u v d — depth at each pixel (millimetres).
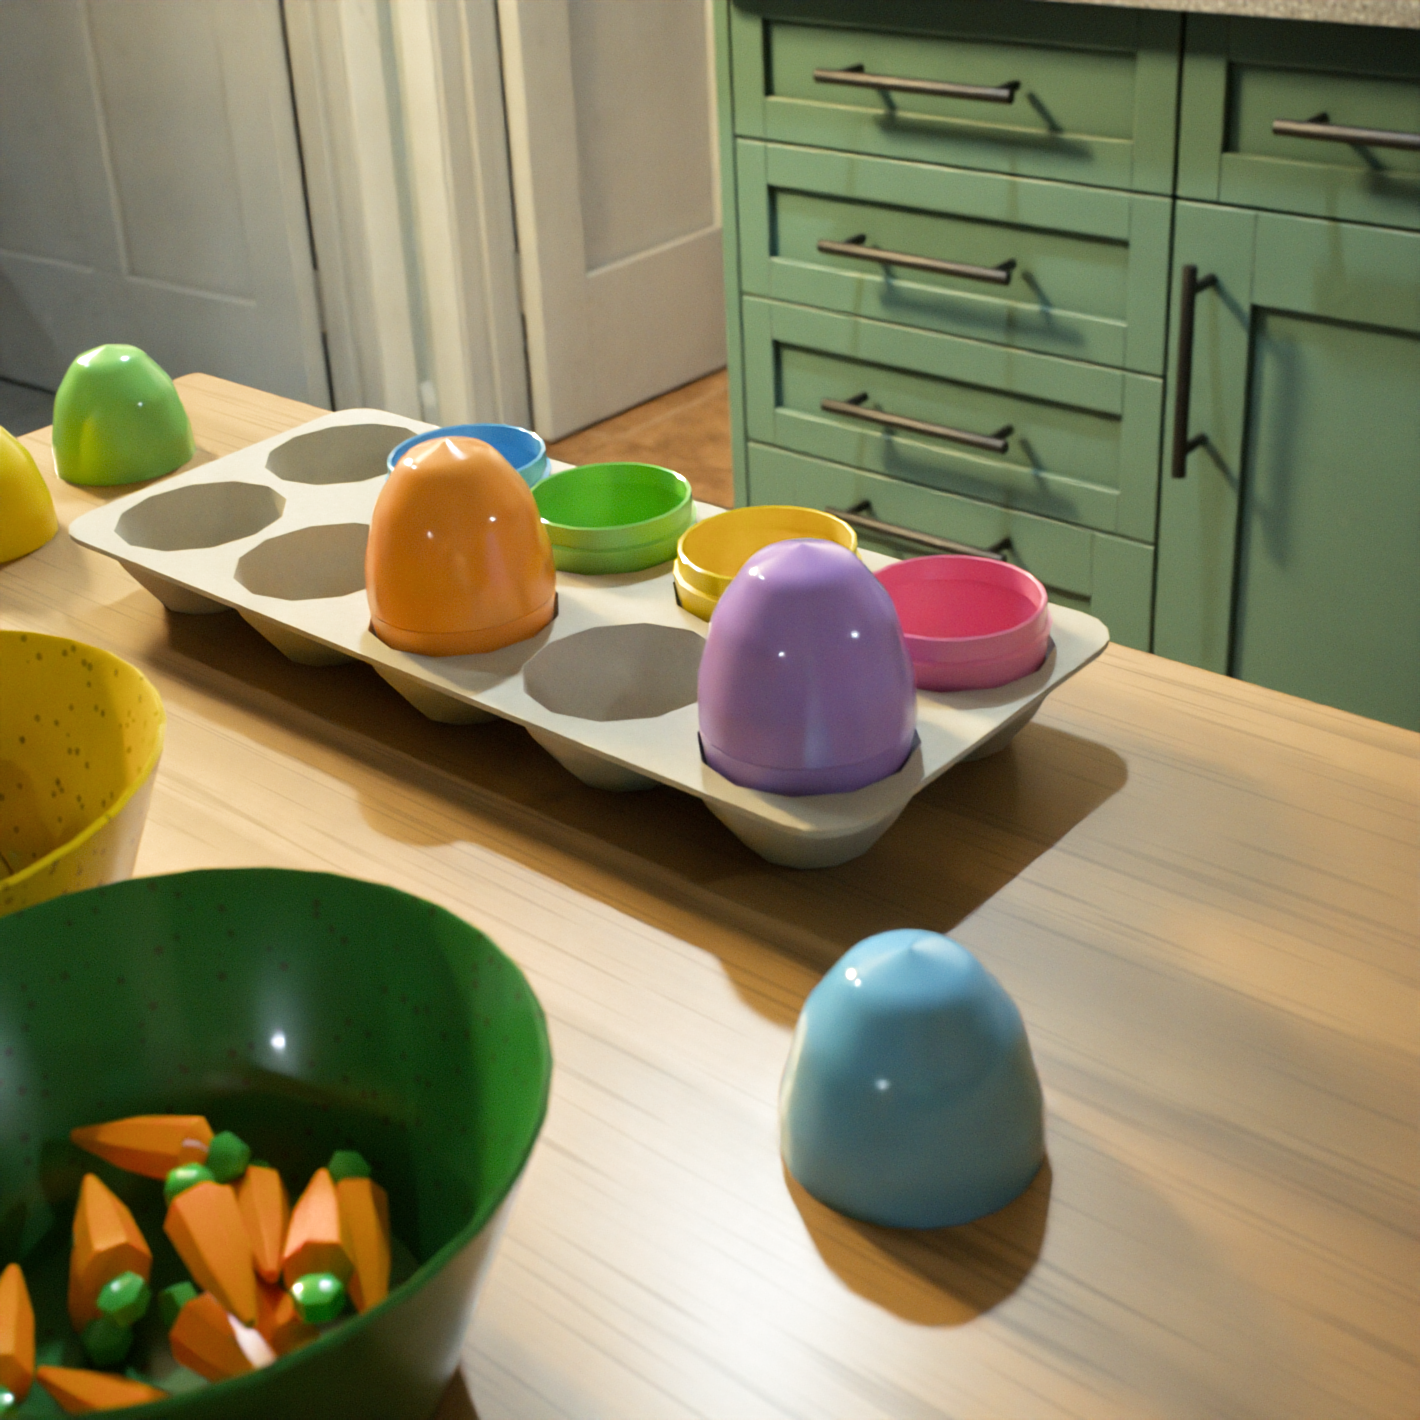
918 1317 295
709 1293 302
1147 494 1757
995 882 391
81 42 3304
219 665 496
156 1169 301
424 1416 270
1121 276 1708
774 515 476
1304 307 1599
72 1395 274
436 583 437
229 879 319
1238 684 453
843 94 1835
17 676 402
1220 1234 306
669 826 417
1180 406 1655
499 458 446
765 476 2055
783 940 379
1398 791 410
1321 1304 292
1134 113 1648
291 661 495
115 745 387
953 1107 306
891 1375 286
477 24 3031
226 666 495
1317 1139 322
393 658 444
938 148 1777
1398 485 1607
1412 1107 327
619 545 473
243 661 497
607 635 452
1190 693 451
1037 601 432
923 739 397
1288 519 1683
